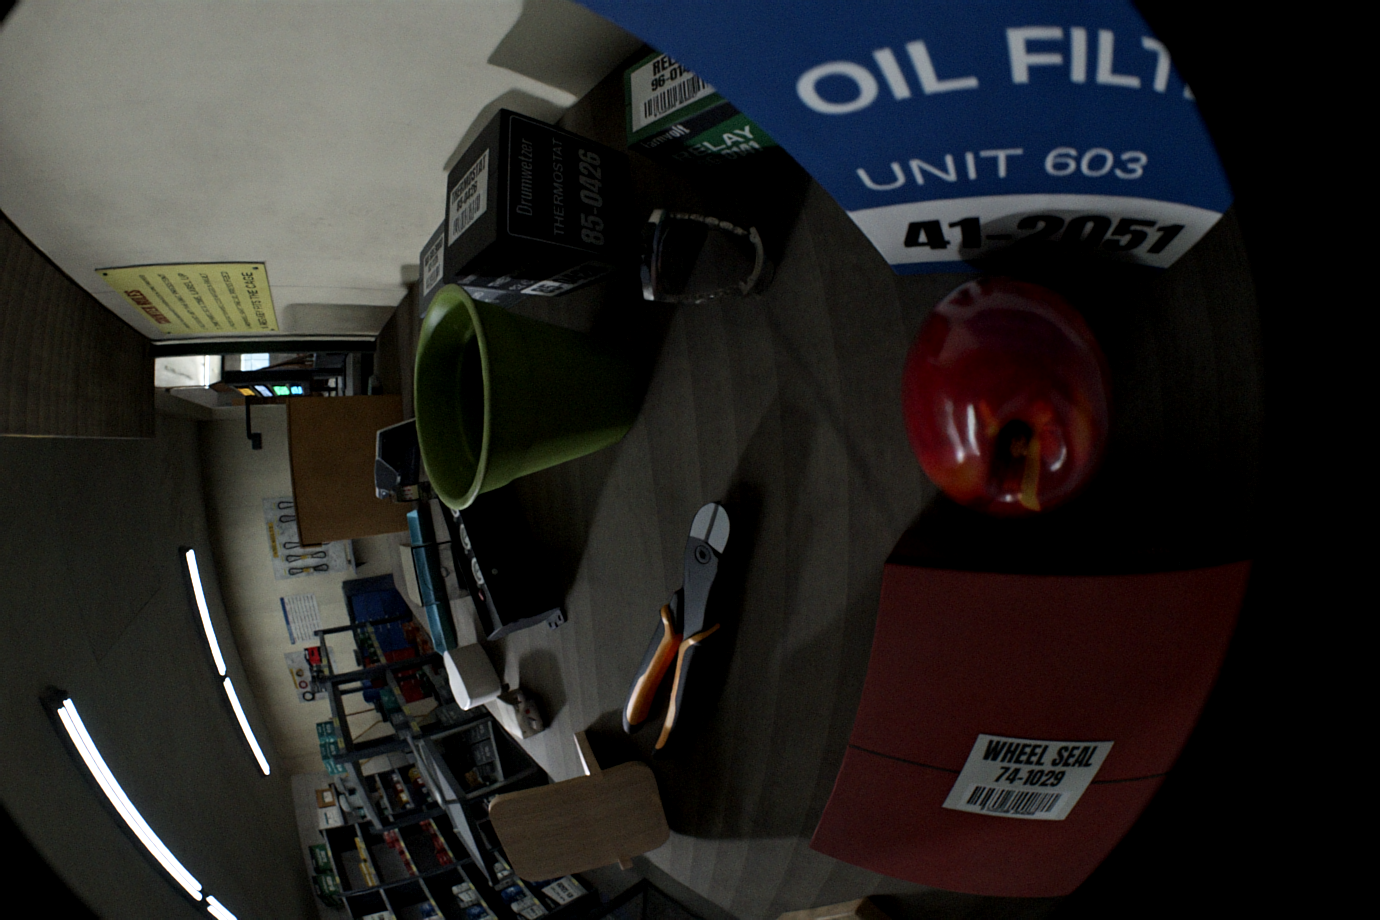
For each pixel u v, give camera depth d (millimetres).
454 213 237
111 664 857
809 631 160
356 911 1387
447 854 2227
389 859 2244
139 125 154
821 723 147
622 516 266
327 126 262
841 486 151
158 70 119
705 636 192
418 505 706
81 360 343
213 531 3198
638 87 156
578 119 281
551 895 1832
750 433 188
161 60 112
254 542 3468
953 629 81
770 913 130
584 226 220
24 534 503
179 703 1401
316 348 921
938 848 54
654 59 146
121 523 1364
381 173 353
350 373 1168
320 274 574
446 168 367
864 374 142
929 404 80
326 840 2032
